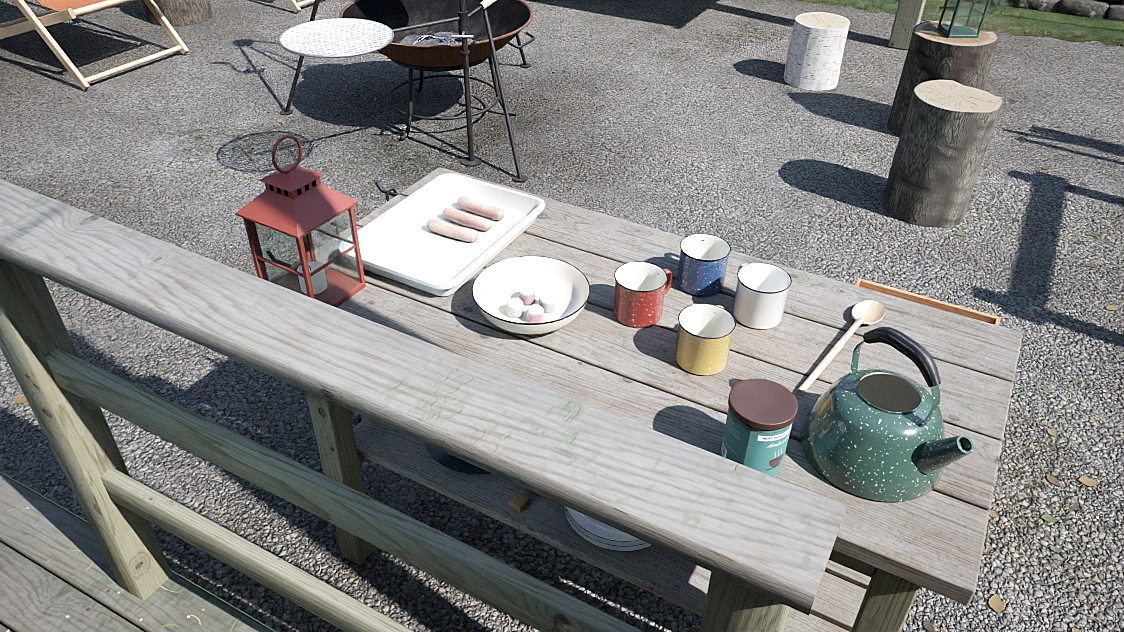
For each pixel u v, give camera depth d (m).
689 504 0.819
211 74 4.228
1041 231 3.112
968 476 1.152
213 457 1.321
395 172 3.425
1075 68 4.431
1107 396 2.393
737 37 4.797
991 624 1.807
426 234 1.632
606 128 3.796
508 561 1.911
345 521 1.216
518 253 1.586
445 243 1.606
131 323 2.598
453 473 1.696
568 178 3.406
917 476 1.090
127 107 3.886
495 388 0.950
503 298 1.455
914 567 1.034
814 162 3.546
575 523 1.550
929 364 1.039
